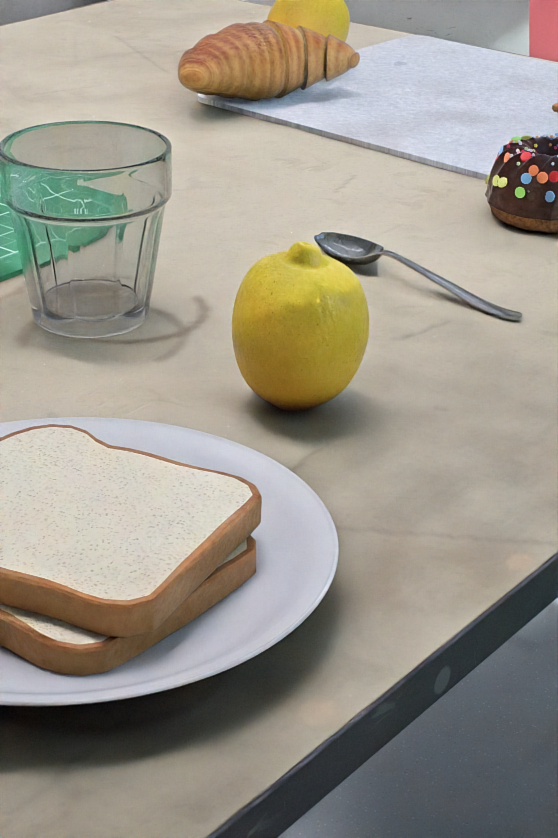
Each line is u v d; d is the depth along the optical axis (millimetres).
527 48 3365
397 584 605
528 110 1171
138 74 1253
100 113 1155
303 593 566
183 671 527
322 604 592
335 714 533
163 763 509
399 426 722
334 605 591
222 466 653
